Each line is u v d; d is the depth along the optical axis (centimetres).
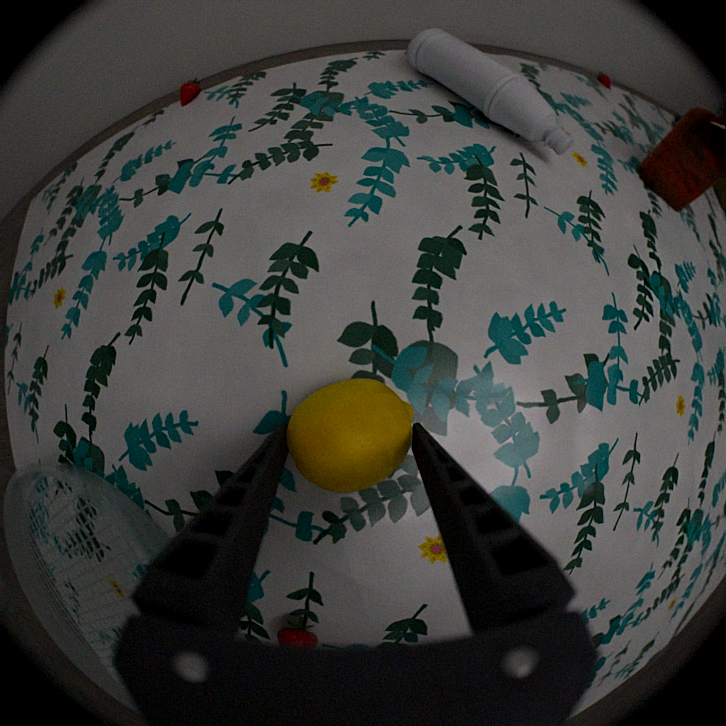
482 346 22.0
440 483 11.9
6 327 21.7
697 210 26.6
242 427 20.8
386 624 18.3
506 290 22.7
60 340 21.6
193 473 20.2
